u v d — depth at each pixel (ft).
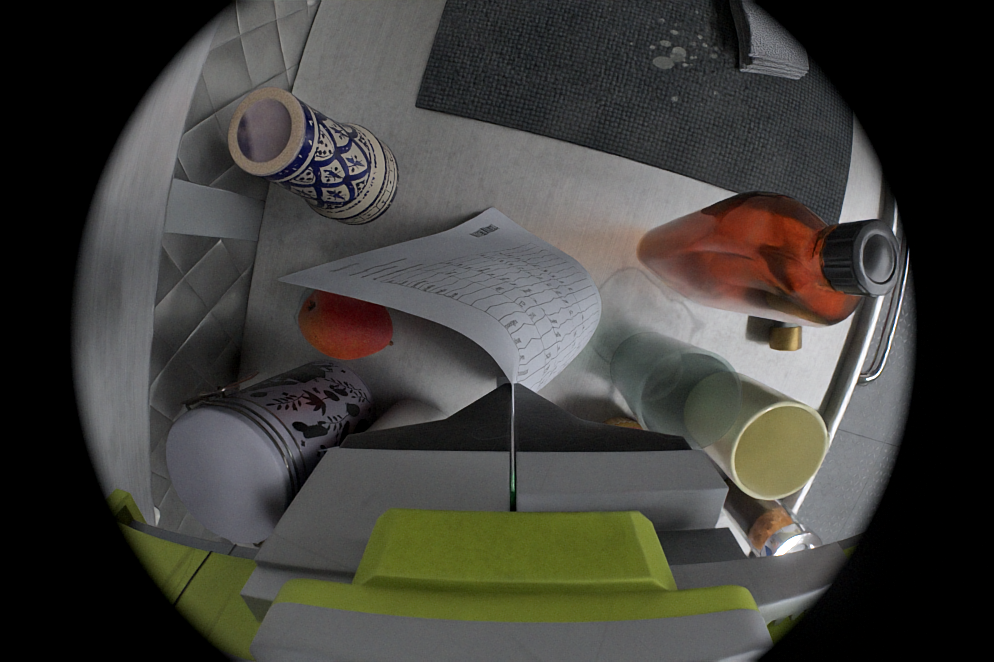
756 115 0.978
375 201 1.039
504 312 0.491
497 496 0.200
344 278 0.578
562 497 0.201
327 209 1.003
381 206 1.096
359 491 0.204
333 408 1.022
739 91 0.973
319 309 0.966
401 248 0.785
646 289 1.100
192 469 0.781
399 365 1.216
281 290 1.221
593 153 1.057
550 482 0.209
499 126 1.072
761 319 1.075
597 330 1.133
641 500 0.200
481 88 1.051
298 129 0.695
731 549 0.191
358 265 0.652
